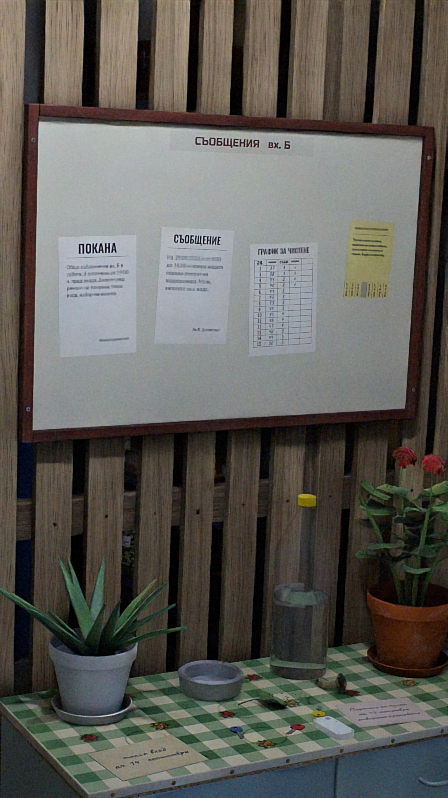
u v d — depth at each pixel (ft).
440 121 9.247
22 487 14.602
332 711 8.345
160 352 8.502
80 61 8.004
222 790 7.579
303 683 8.768
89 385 8.316
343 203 8.939
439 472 8.611
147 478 8.658
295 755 7.727
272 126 8.567
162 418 8.584
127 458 15.378
